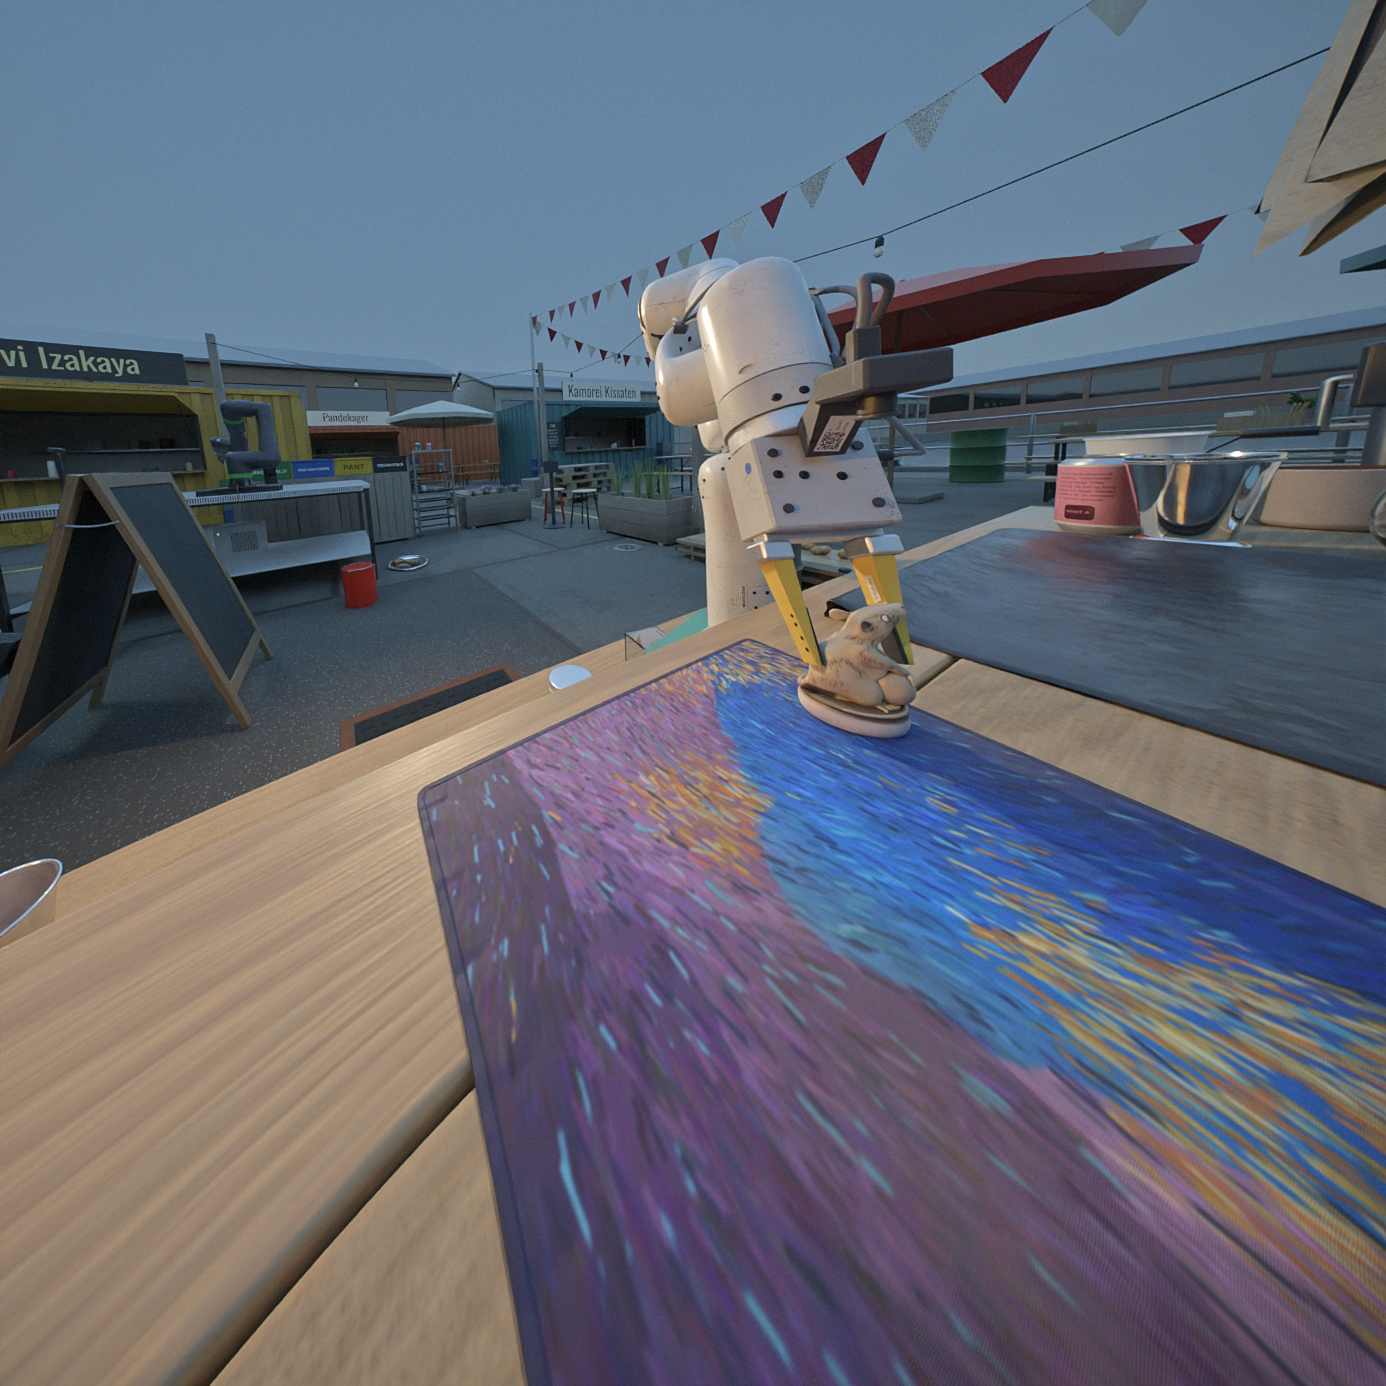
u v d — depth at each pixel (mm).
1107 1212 96
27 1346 92
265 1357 87
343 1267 92
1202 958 133
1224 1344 87
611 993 121
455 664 1711
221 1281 93
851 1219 92
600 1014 118
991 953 130
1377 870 164
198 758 1280
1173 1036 118
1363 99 803
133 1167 107
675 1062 110
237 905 155
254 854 173
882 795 180
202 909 155
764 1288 87
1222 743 215
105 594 1483
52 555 1153
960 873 151
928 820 169
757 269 278
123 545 1526
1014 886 148
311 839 177
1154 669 270
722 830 166
